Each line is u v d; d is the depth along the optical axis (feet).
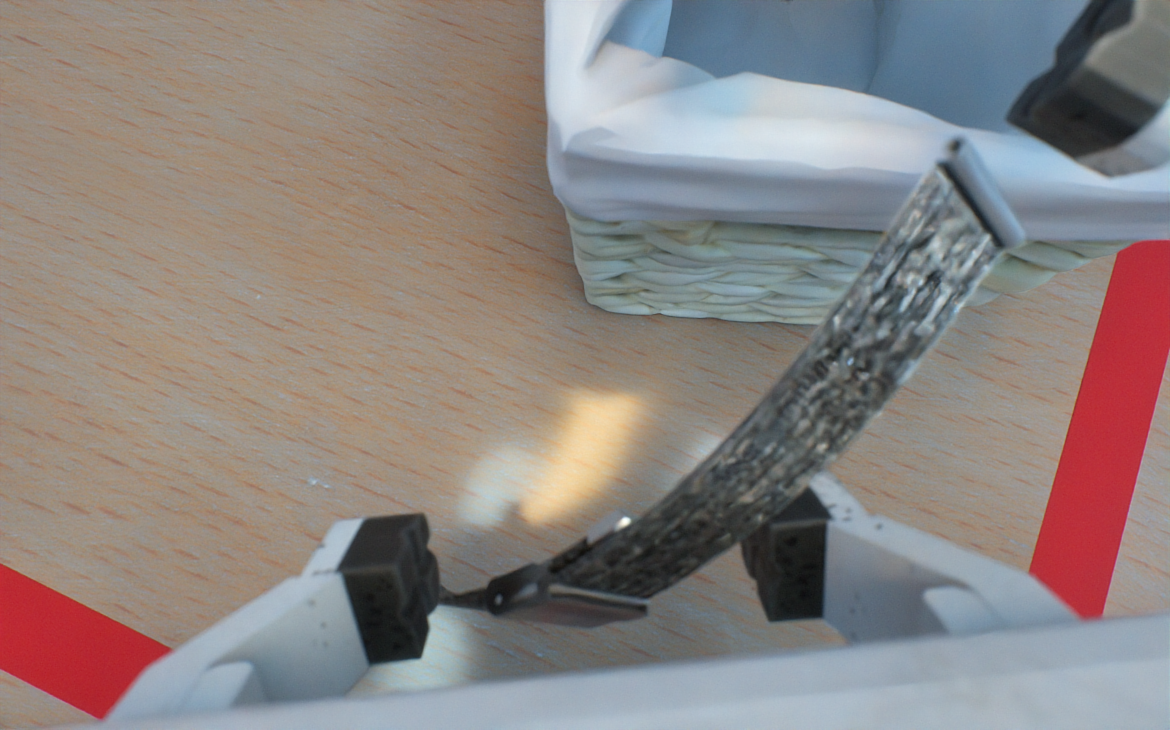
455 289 0.834
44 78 0.876
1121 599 0.781
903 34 0.694
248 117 0.874
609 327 0.830
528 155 0.874
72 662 0.733
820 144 0.368
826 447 0.265
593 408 0.809
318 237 0.843
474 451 0.794
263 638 0.254
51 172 0.850
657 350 0.826
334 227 0.846
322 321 0.821
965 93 0.649
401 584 0.293
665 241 0.570
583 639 0.755
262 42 0.897
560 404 0.808
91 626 0.741
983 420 0.820
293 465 0.784
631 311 0.815
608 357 0.822
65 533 0.761
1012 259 0.601
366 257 0.839
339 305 0.825
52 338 0.807
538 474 0.791
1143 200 0.381
